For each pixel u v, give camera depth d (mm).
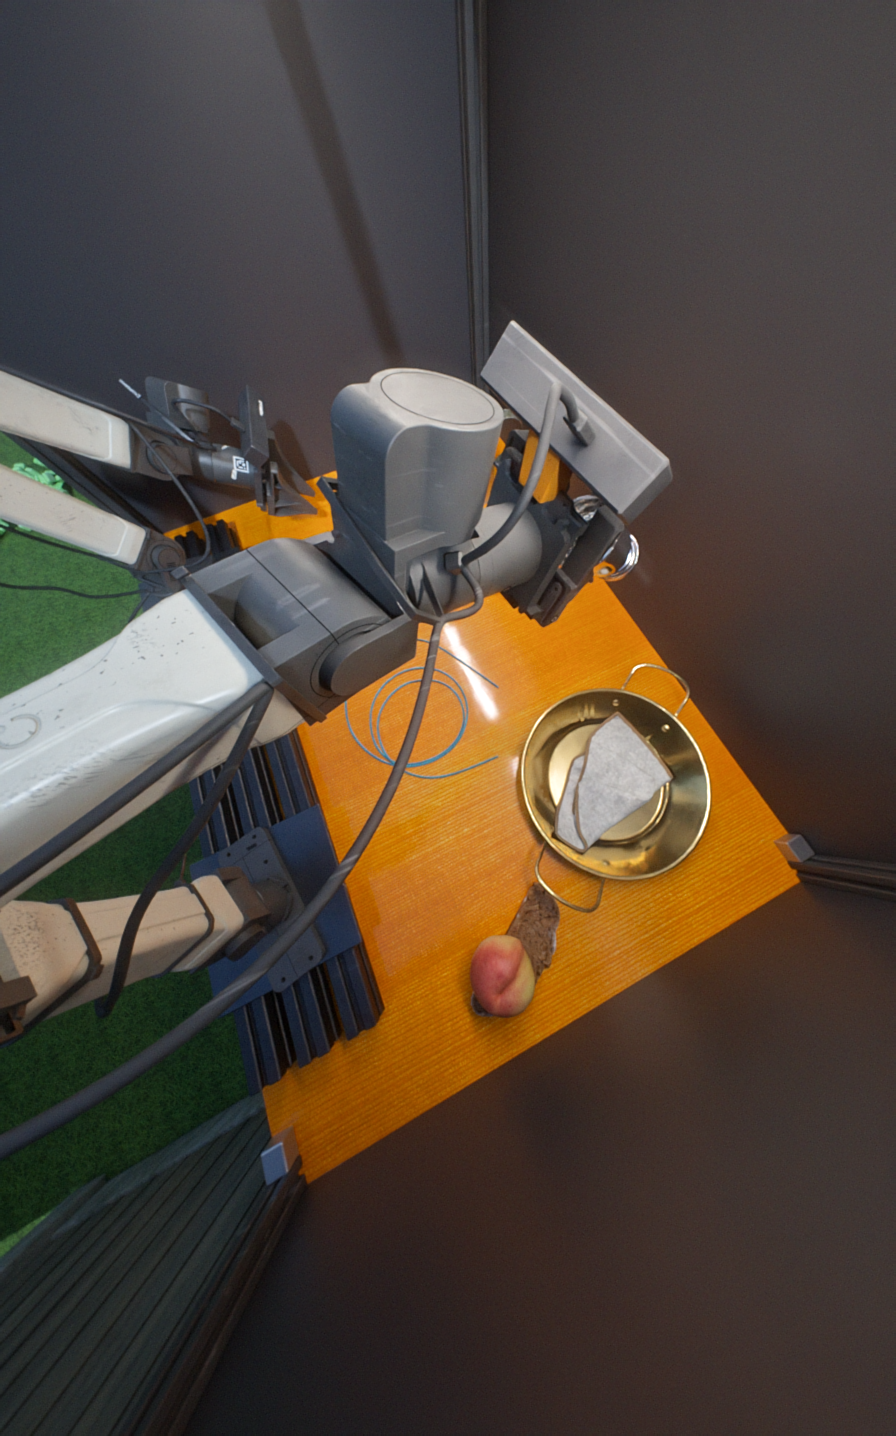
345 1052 468
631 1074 353
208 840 522
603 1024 438
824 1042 293
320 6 387
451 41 437
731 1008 369
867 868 429
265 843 503
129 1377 464
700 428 397
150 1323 527
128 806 147
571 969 490
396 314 632
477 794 571
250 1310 316
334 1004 485
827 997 329
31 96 363
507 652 653
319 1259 329
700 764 530
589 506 325
